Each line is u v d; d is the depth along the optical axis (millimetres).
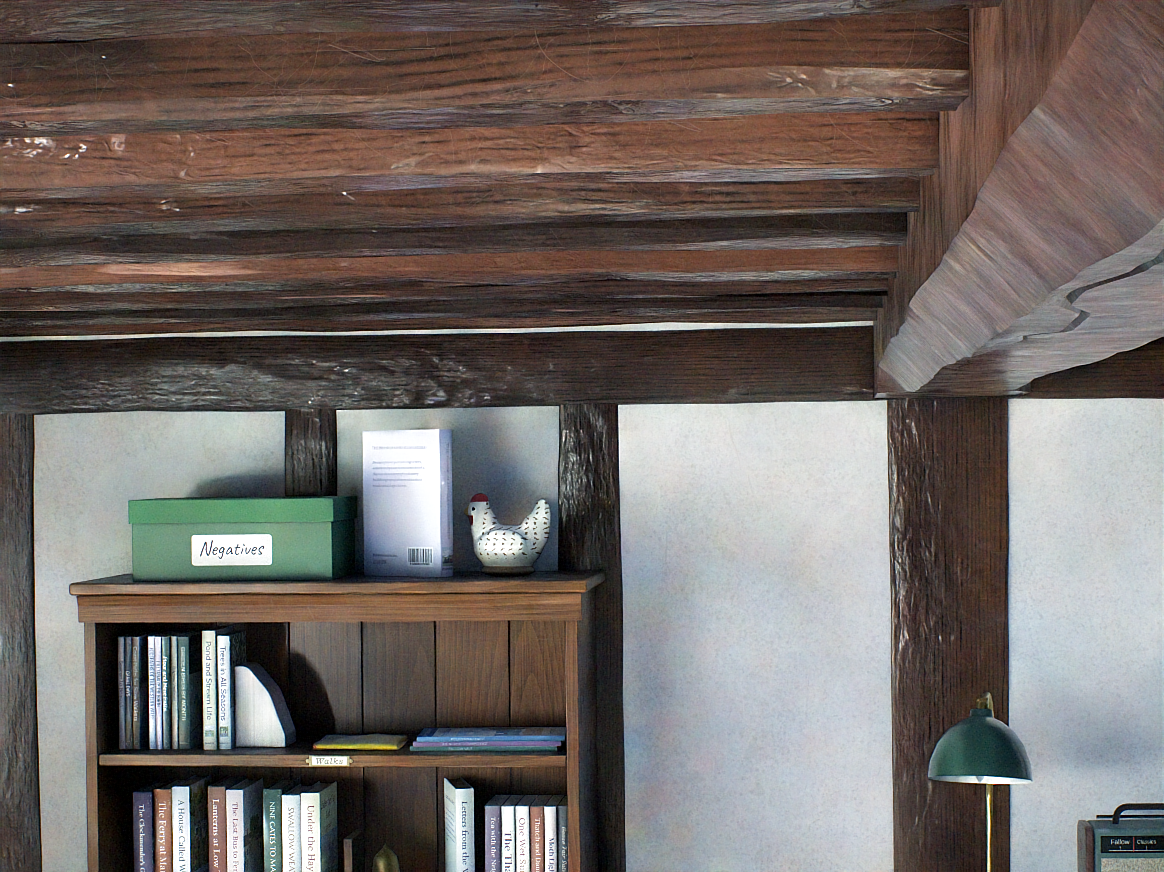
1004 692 4070
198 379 4221
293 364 4204
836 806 4103
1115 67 822
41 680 4251
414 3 1104
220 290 2932
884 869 4093
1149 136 866
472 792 3984
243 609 3888
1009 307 1647
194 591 3880
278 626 4182
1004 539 4073
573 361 4152
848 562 4105
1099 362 4058
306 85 1432
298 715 4176
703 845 4126
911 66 1400
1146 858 3853
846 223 2411
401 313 3522
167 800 3980
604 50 1417
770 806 4115
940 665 4083
